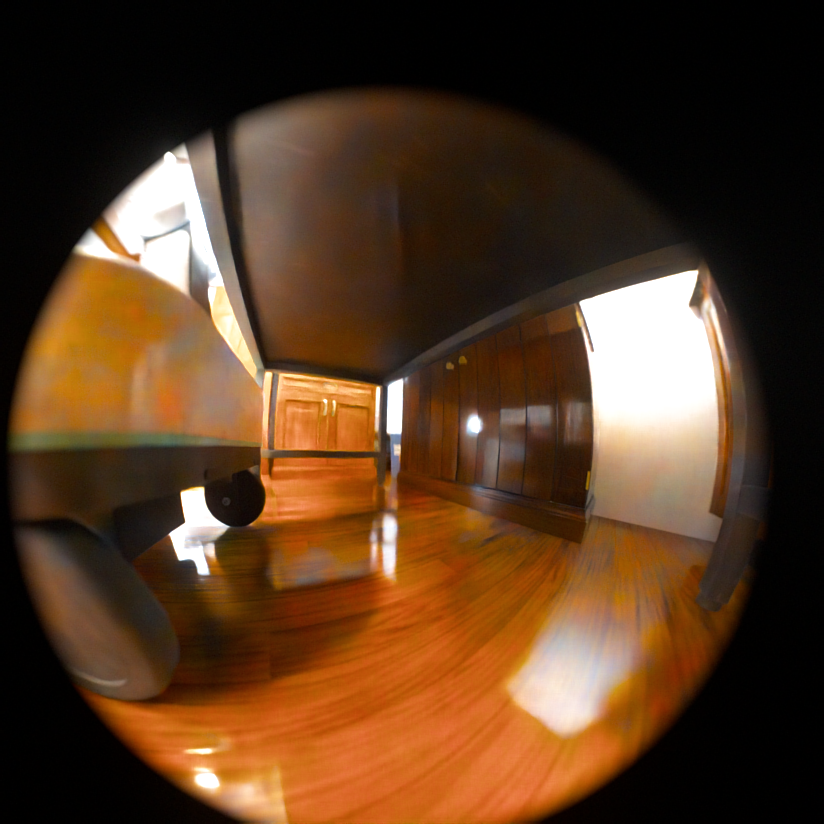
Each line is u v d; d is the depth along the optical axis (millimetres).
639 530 328
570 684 74
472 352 682
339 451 1002
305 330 549
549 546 366
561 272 204
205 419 137
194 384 111
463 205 137
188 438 113
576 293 214
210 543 311
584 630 127
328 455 974
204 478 143
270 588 233
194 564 228
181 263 103
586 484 351
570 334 336
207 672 79
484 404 661
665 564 154
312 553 359
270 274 278
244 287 283
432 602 238
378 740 63
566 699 62
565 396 390
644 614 97
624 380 394
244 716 57
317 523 523
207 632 122
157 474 83
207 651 100
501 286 308
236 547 324
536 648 130
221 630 134
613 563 233
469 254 240
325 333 583
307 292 367
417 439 1079
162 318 60
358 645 162
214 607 162
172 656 53
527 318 357
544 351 421
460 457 788
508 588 250
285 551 350
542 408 460
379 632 184
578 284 199
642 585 144
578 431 368
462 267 280
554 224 113
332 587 263
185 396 103
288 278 305
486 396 648
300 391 1216
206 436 145
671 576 119
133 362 51
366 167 85
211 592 185
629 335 326
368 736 66
